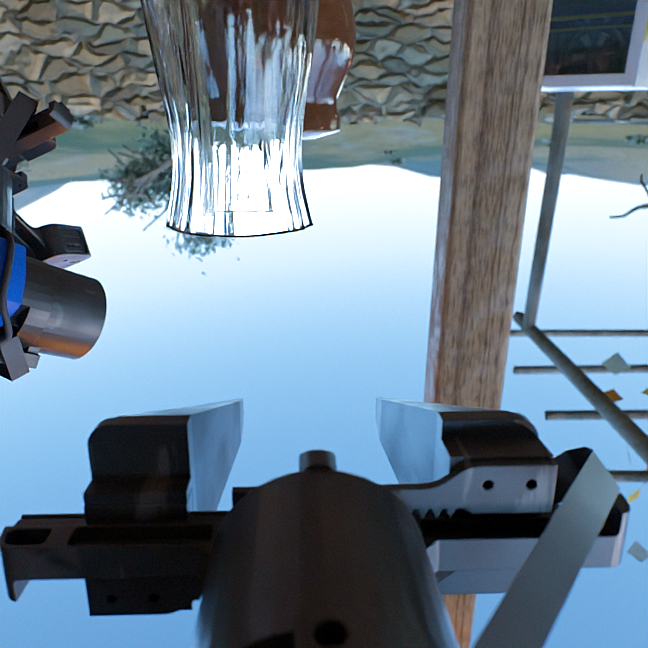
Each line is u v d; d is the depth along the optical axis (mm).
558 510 138
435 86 5069
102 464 169
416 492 160
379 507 137
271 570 114
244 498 146
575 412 3072
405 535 133
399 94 5091
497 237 921
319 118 538
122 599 166
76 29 4961
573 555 133
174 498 164
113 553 154
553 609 120
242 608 108
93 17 4925
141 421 167
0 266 358
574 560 132
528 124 862
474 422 169
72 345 407
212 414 194
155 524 163
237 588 114
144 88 5115
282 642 99
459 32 859
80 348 412
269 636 98
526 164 881
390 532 129
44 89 5125
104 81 5095
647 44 2042
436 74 5036
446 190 941
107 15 4914
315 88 526
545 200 3716
